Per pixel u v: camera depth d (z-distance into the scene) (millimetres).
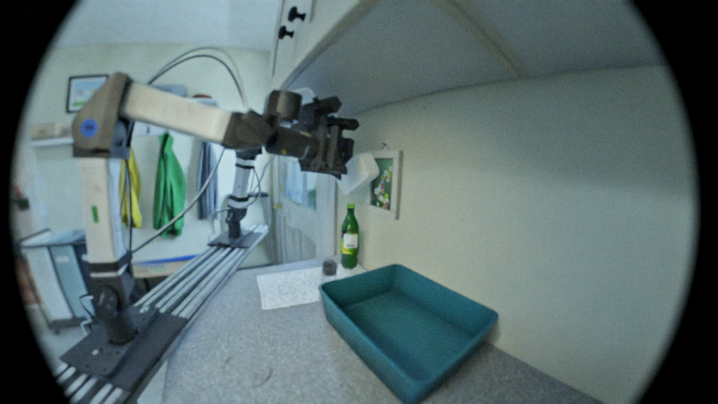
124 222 1222
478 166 404
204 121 283
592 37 129
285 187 1680
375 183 688
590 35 128
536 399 213
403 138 581
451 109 441
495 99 349
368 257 762
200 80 1451
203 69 1439
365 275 552
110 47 907
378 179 674
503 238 366
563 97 240
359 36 254
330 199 940
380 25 224
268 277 652
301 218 1341
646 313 138
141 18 806
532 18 145
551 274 282
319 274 704
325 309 464
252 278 640
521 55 224
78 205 1002
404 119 570
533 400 214
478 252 415
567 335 241
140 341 247
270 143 369
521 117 312
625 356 150
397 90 480
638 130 151
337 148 481
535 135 295
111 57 940
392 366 258
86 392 122
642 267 153
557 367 244
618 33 103
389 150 608
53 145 738
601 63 162
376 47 284
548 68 231
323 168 465
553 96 254
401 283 592
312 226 1191
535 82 275
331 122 585
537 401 209
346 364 348
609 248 199
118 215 236
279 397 260
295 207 1432
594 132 208
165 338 276
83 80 841
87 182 181
